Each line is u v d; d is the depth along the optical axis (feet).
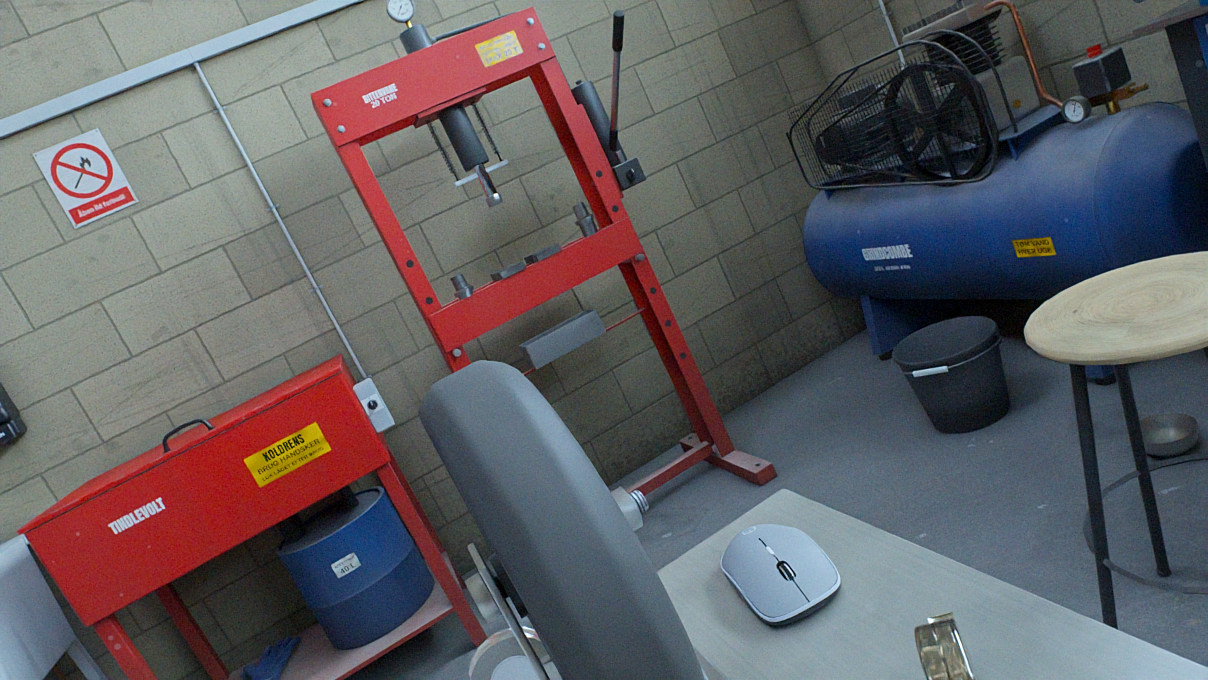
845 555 1.585
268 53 8.038
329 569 6.933
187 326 7.884
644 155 9.518
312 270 8.276
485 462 0.917
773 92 10.096
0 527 7.378
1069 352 3.225
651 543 7.620
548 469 0.905
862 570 1.513
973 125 6.512
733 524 1.919
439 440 0.985
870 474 6.969
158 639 7.894
